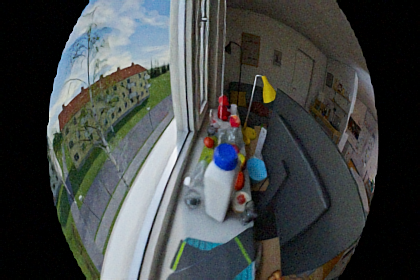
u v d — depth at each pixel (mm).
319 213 105
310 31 969
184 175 450
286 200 240
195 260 220
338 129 1215
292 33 1507
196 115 583
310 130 195
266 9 1223
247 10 1529
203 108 715
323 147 143
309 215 133
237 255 231
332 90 1439
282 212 246
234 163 220
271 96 628
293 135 254
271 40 1812
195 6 296
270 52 1981
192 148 577
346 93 803
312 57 1590
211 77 827
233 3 1374
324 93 1857
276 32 1658
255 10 1439
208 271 197
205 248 251
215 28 616
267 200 340
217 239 275
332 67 1192
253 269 195
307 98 2310
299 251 137
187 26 326
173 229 286
